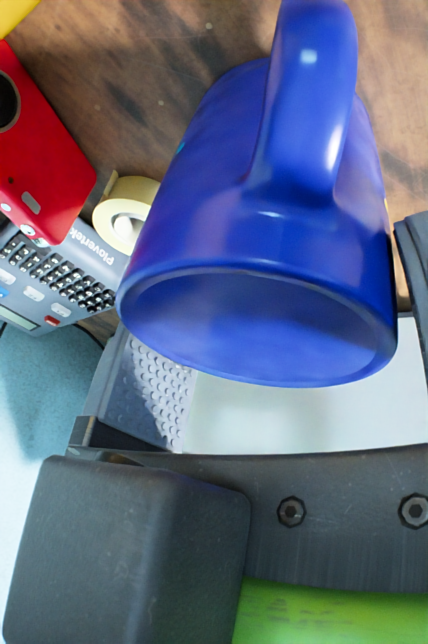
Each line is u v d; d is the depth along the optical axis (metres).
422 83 0.090
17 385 0.379
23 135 0.120
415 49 0.079
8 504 0.344
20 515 0.355
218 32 0.094
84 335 0.474
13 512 0.347
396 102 0.101
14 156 0.119
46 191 0.139
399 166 0.128
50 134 0.135
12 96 0.109
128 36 0.098
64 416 0.434
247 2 0.081
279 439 0.233
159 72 0.113
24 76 0.112
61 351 0.439
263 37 0.092
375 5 0.070
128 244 0.204
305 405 0.235
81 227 0.209
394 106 0.103
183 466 0.059
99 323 0.406
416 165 0.124
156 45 0.101
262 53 0.098
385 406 0.202
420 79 0.088
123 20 0.092
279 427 0.238
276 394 0.252
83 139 0.152
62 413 0.432
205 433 0.270
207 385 0.292
